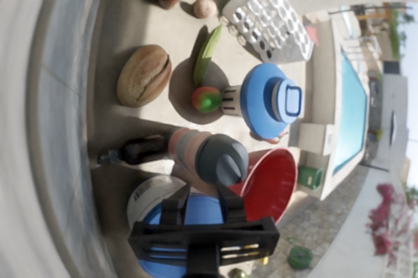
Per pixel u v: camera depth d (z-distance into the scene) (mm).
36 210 59
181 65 404
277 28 451
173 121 421
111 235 370
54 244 70
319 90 2614
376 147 10280
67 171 118
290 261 1955
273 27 444
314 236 2538
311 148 2432
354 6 5120
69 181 121
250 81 337
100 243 249
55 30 63
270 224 156
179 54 394
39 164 63
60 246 72
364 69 7489
